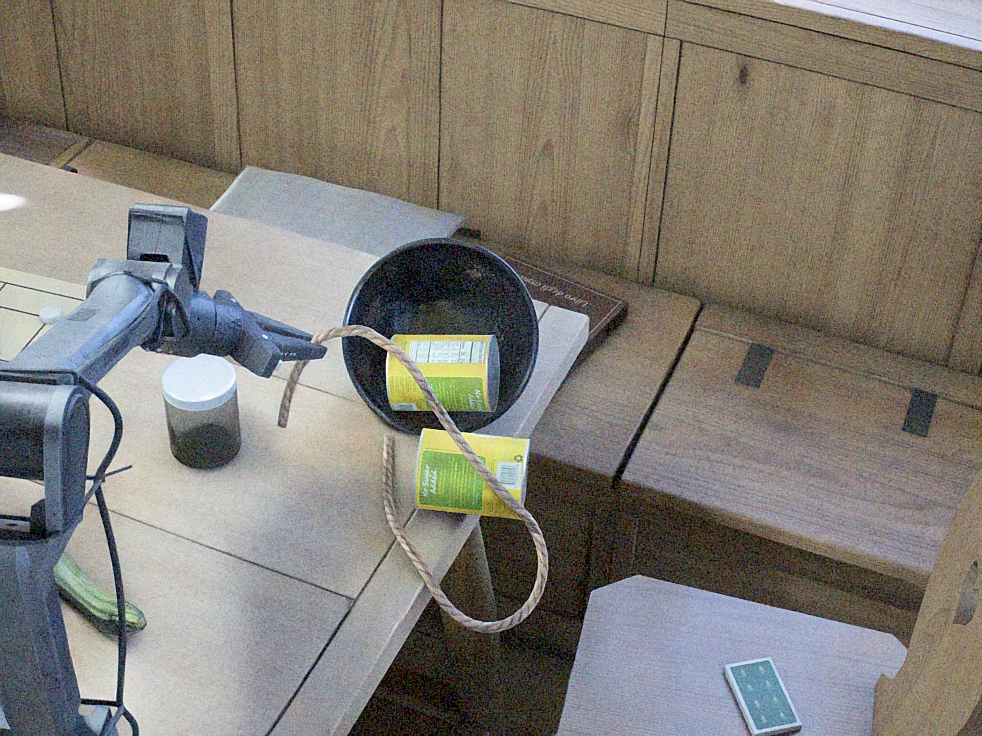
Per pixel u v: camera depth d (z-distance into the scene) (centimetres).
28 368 93.0
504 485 139.8
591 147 218.0
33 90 256.1
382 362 157.0
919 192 200.7
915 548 184.9
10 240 178.1
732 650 171.5
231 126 242.2
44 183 188.0
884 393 208.2
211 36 233.2
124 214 183.0
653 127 211.3
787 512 189.4
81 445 92.5
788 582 197.6
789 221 211.7
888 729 156.5
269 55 231.6
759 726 161.9
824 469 195.8
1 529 91.5
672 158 213.6
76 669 128.3
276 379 159.6
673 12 199.6
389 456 149.5
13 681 96.2
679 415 203.3
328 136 236.2
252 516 143.7
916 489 193.3
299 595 136.1
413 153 230.8
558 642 222.0
